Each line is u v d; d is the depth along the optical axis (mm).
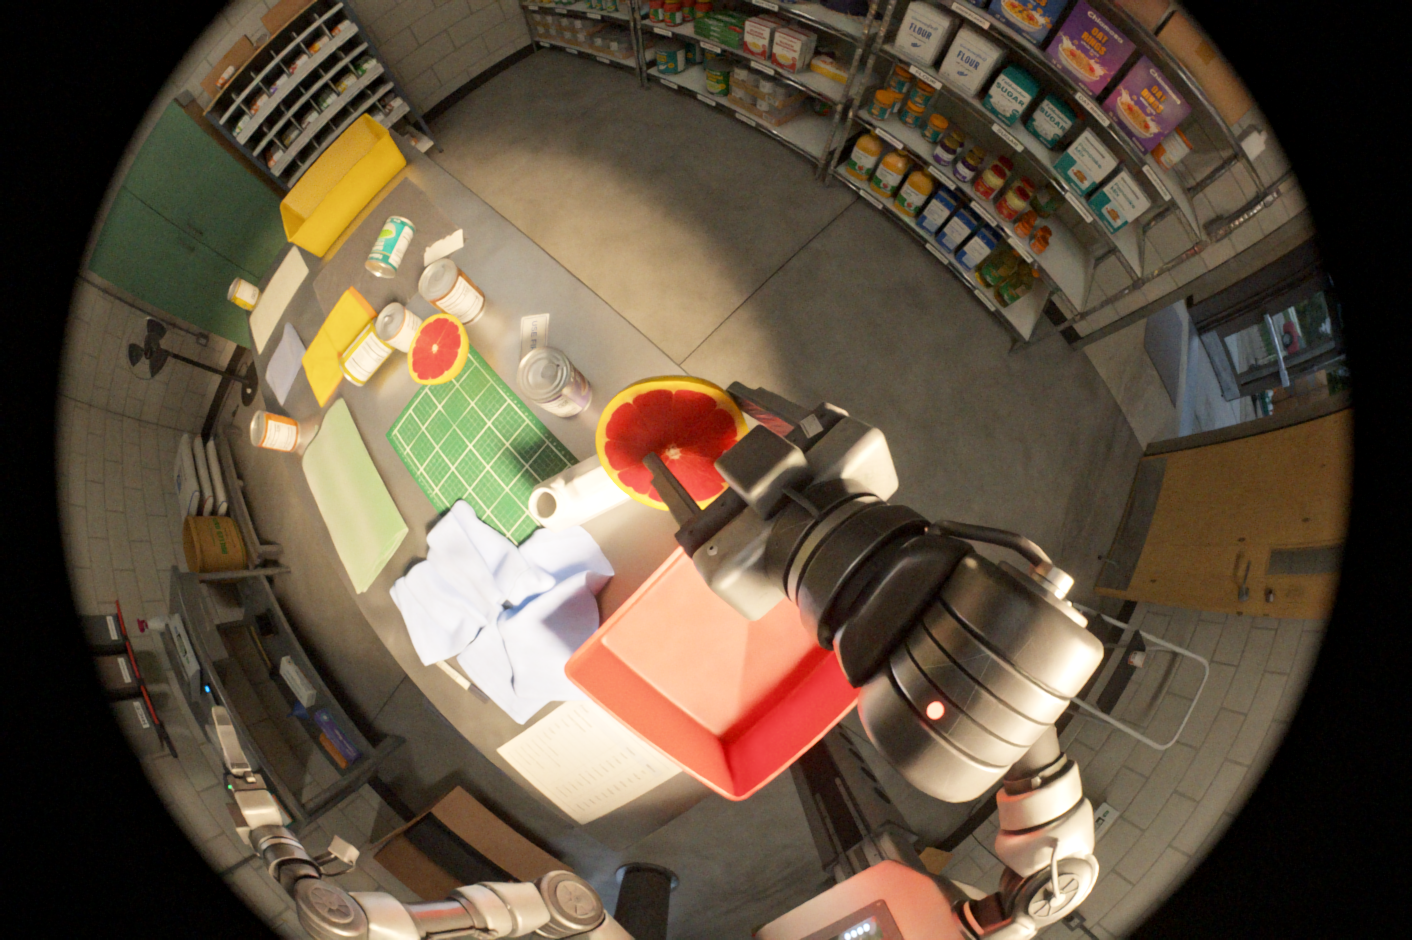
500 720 533
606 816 507
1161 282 818
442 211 664
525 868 993
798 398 1491
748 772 445
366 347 549
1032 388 1509
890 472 197
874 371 1508
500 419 600
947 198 1273
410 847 925
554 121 1708
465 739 1276
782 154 1661
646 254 1571
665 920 866
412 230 626
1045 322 1560
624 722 420
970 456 1464
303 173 1097
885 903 203
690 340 1519
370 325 549
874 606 130
